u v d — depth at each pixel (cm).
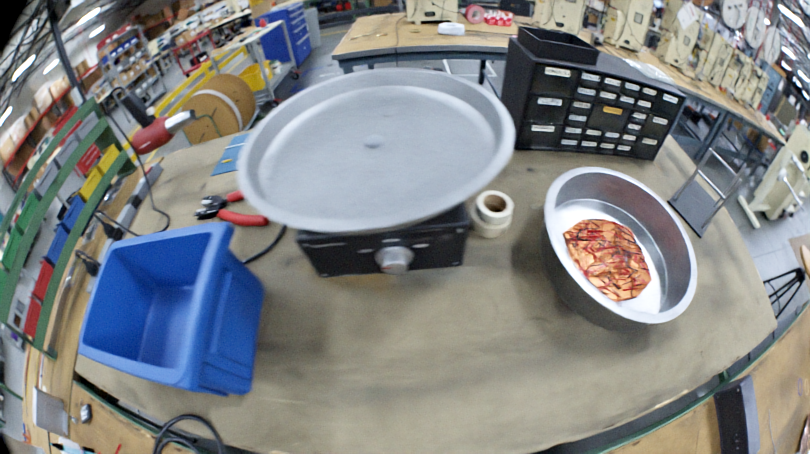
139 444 22.6
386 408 30.7
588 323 35.4
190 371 19.2
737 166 206.6
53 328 30.2
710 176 188.5
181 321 34.9
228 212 47.6
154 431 25.6
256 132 31.2
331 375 33.0
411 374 33.1
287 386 31.9
